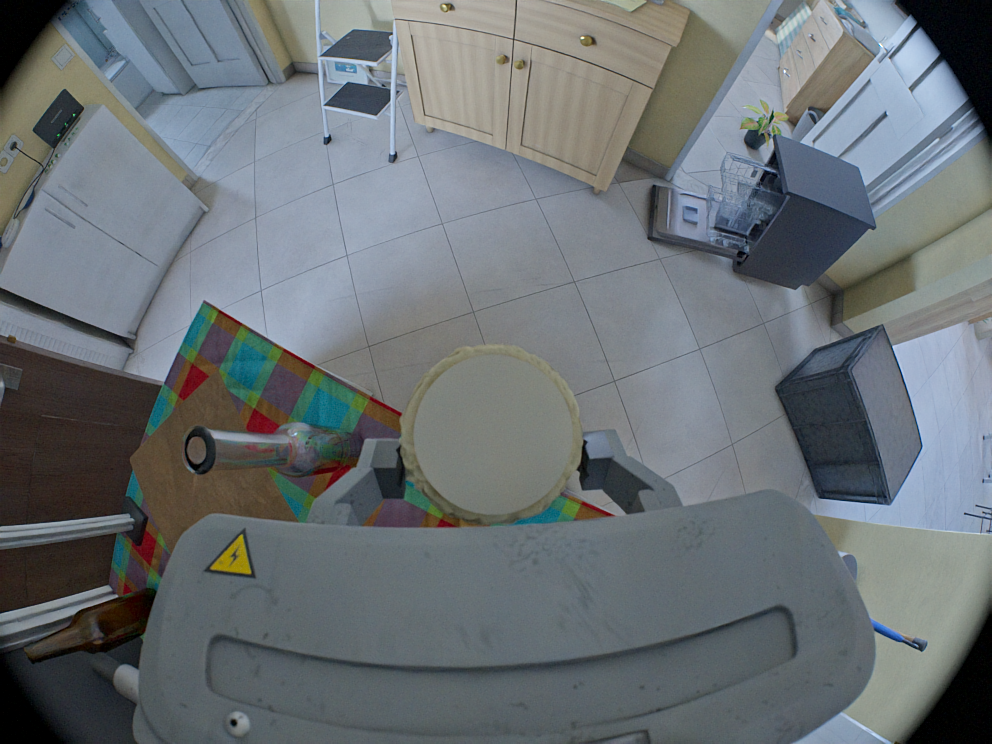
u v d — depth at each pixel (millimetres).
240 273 1374
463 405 125
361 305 1341
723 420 1262
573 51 802
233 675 55
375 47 1058
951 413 1242
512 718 54
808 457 1203
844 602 52
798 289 1369
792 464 1224
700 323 1331
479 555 85
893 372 866
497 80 1027
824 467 1118
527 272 1364
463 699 58
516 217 1408
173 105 1657
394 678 61
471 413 125
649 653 62
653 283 1359
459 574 81
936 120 391
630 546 84
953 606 282
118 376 613
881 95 667
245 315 1339
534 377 129
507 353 131
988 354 1331
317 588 76
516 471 122
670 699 52
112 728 165
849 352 984
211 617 65
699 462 1235
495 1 719
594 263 1372
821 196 797
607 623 68
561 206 1419
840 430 984
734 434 1252
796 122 1581
